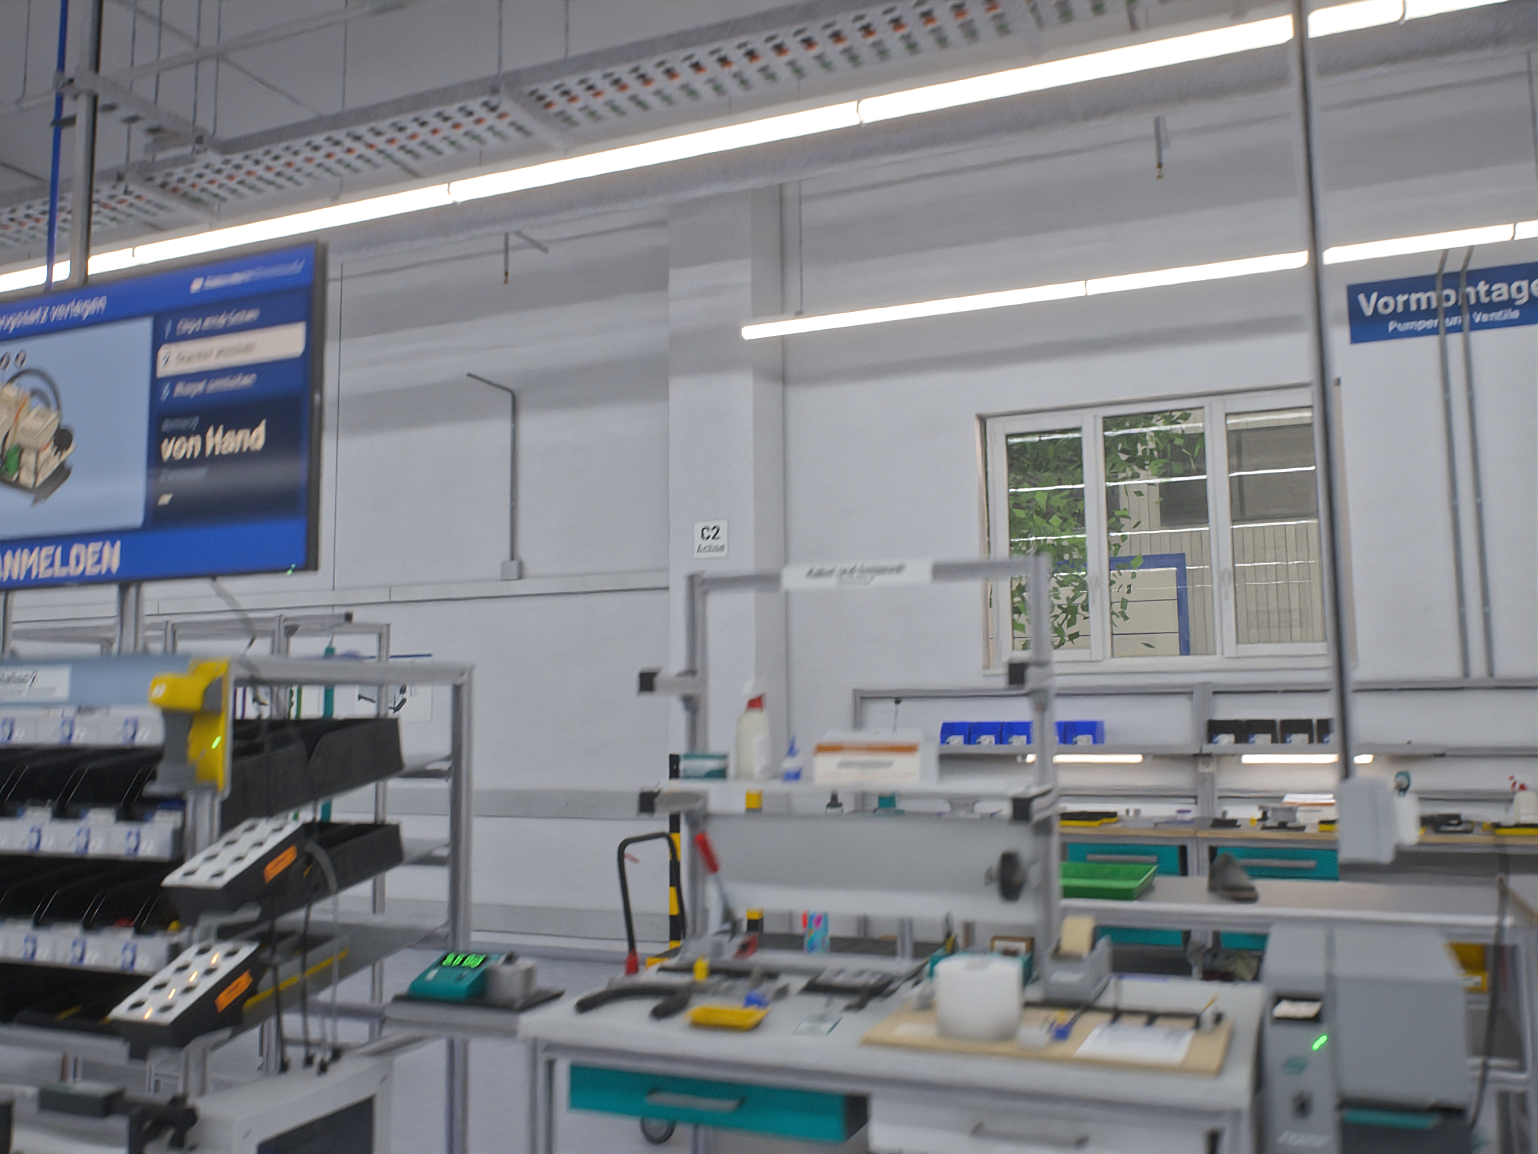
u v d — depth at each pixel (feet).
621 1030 7.210
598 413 25.882
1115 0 11.138
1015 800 7.925
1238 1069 6.238
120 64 20.121
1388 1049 6.094
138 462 8.626
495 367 26.959
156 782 8.083
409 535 27.396
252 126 22.318
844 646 23.401
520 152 23.509
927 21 11.493
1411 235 16.531
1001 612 22.703
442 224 20.434
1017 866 8.440
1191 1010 7.465
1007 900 8.317
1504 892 7.447
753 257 23.341
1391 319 20.388
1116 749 20.364
